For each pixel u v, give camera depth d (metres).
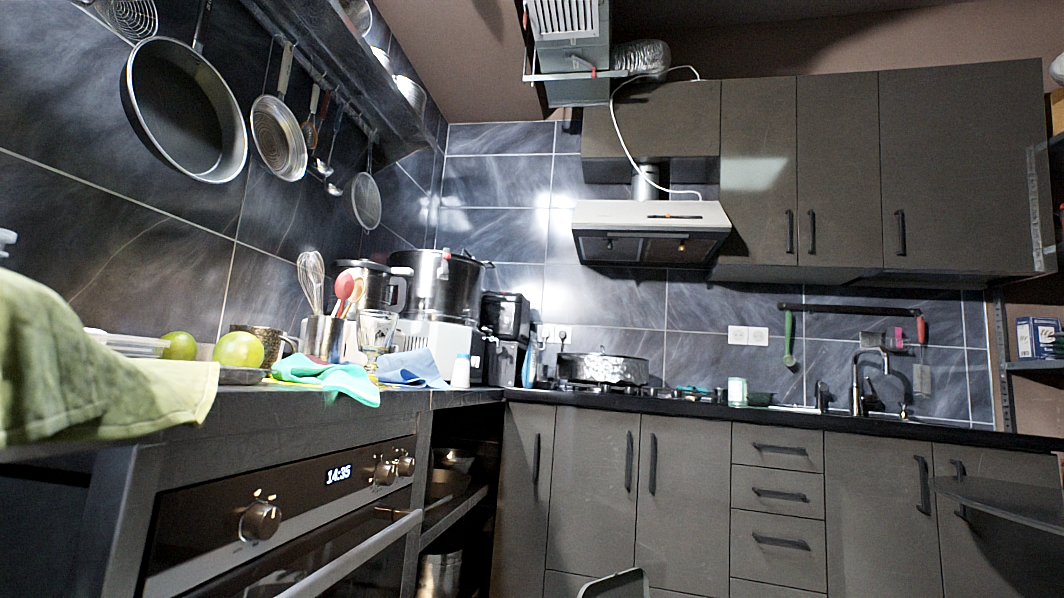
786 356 2.073
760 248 1.936
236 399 0.506
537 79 1.995
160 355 0.904
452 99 2.468
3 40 0.773
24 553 0.474
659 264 2.296
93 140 0.899
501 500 1.719
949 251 1.795
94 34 0.895
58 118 0.845
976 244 1.782
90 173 0.896
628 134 2.137
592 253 2.224
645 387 1.894
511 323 2.063
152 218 1.015
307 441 0.643
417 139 1.845
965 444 1.464
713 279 2.237
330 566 0.618
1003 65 1.871
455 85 2.345
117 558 0.394
